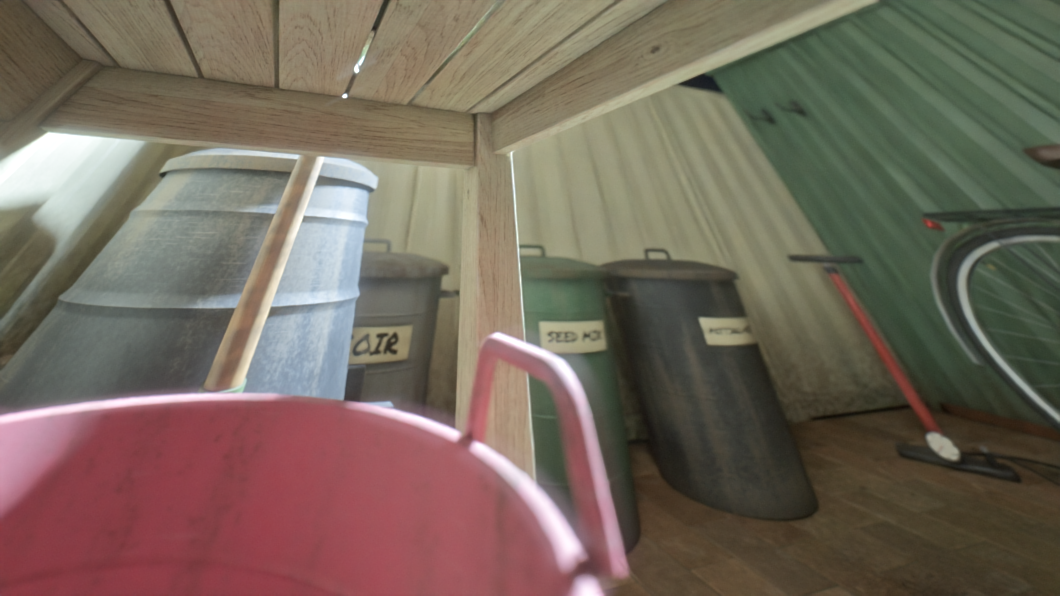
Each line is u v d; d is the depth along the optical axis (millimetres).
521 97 445
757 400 925
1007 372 963
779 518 791
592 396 828
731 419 897
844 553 707
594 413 809
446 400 1077
